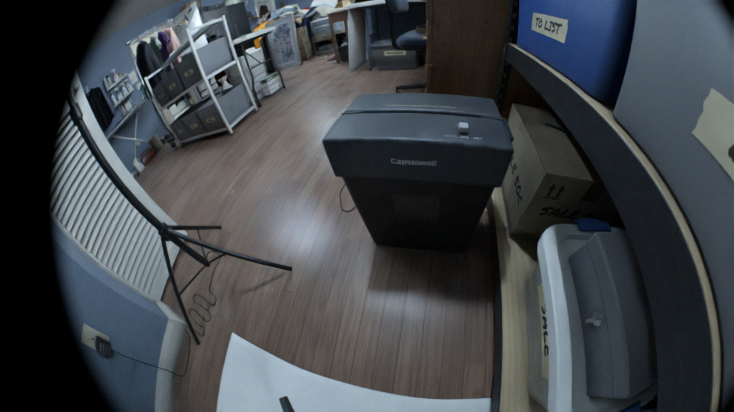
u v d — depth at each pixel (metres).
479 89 0.633
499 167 0.331
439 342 0.470
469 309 0.522
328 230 0.689
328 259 0.621
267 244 0.650
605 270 0.213
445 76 0.614
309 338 0.466
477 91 0.640
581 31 0.160
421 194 0.419
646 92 0.095
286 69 2.656
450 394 0.383
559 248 0.330
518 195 0.500
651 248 0.094
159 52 0.642
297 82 1.925
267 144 1.082
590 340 0.207
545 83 0.272
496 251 0.530
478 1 0.400
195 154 1.177
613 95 0.165
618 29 0.102
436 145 0.315
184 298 0.469
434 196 0.420
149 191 0.942
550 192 0.393
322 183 0.834
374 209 0.484
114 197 0.220
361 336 0.480
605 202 0.381
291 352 0.434
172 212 0.761
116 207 0.231
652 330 0.138
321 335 0.474
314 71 2.172
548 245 0.328
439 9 0.438
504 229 0.561
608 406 0.141
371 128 0.340
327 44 3.092
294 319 0.496
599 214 0.417
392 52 1.674
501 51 0.514
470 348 0.456
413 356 0.449
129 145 1.065
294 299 0.534
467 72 0.592
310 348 0.448
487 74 0.585
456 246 0.593
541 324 0.319
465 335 0.478
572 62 0.204
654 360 0.111
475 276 0.581
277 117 1.330
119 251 0.237
